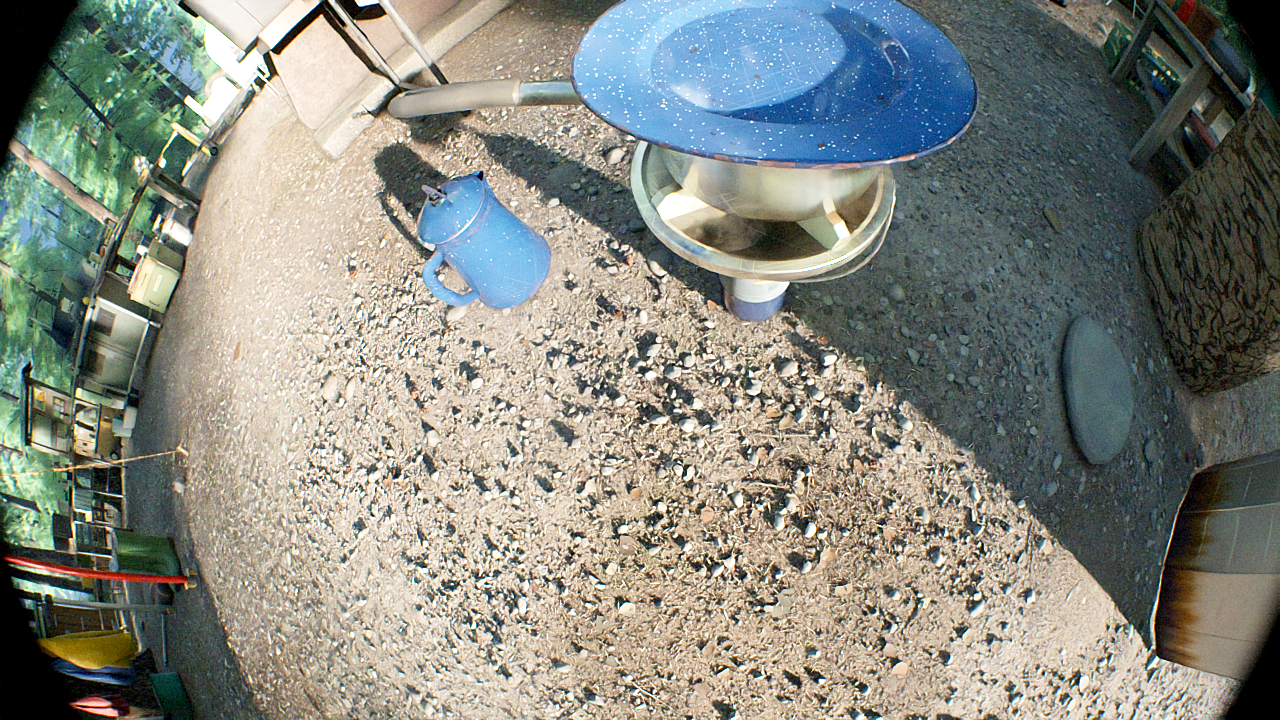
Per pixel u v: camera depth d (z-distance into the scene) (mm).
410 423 624
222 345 958
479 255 519
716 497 489
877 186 275
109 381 1069
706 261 282
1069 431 385
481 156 804
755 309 498
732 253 283
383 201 853
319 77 919
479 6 1059
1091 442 343
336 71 961
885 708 344
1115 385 346
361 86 1061
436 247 490
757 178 210
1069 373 387
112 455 1548
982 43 642
